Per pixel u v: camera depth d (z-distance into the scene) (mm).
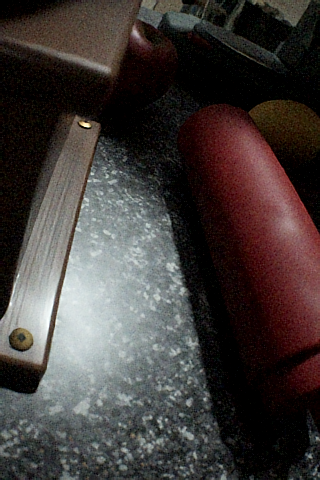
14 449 104
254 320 145
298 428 153
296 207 173
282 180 185
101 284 167
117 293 168
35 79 61
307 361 126
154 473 117
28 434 110
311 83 414
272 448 141
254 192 176
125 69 235
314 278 143
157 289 179
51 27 66
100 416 126
